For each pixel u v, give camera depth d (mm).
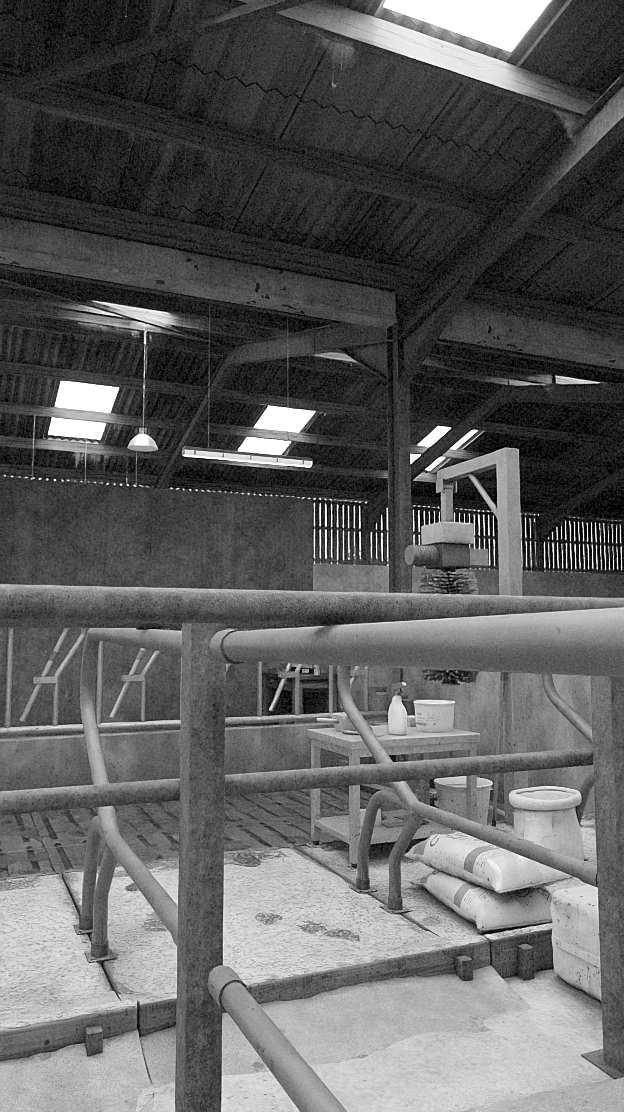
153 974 2628
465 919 3131
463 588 5301
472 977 2592
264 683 9607
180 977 1701
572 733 5599
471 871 3138
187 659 1751
